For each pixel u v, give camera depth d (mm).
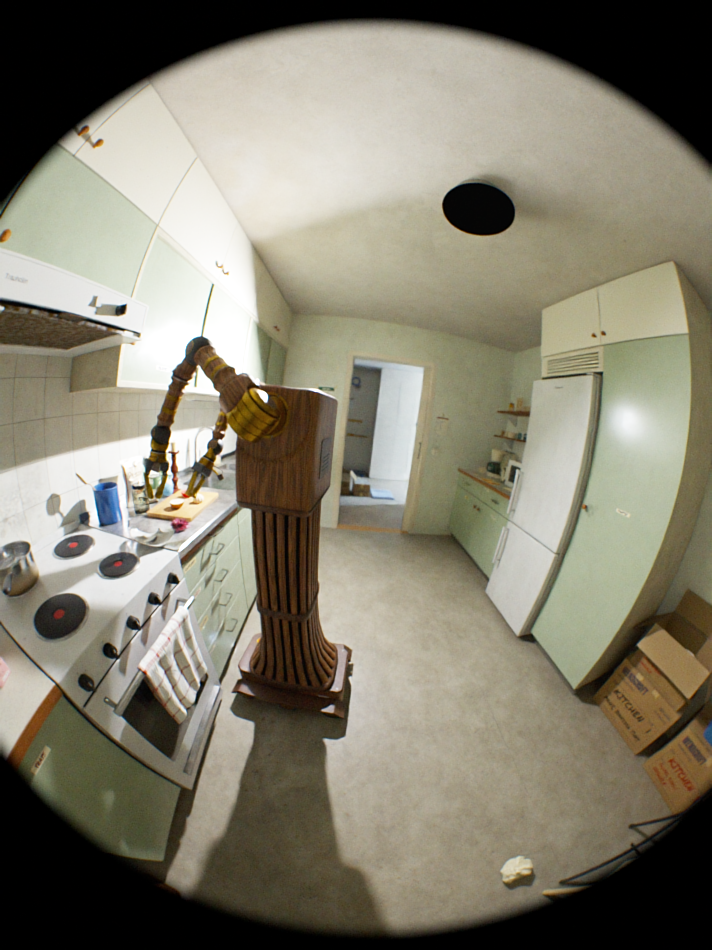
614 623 828
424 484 3144
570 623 1134
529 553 1585
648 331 683
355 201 802
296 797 473
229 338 1302
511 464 2314
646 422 800
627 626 799
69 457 567
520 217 690
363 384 6028
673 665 436
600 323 1006
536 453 1627
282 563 790
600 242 590
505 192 561
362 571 2328
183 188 386
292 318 2527
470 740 797
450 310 2059
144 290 535
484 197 538
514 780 516
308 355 2670
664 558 708
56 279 144
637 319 731
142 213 308
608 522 1029
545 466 1524
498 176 480
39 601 241
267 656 901
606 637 845
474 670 1272
